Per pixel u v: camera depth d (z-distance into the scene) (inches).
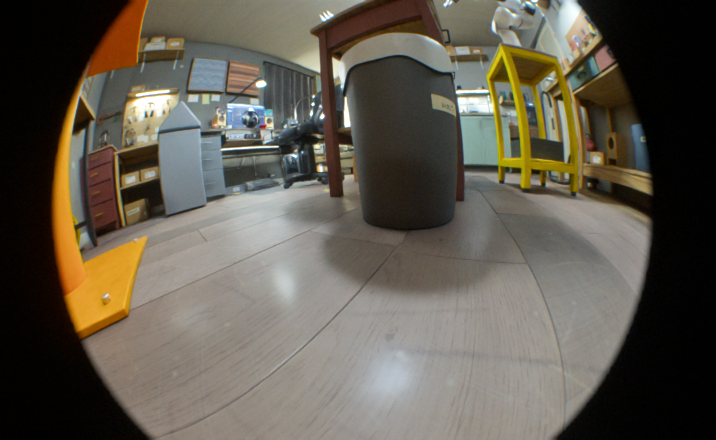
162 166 28.19
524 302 3.59
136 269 5.70
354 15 19.05
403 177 11.18
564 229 6.65
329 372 3.15
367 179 13.04
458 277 6.17
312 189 47.28
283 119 108.83
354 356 3.62
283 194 43.20
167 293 4.98
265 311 5.31
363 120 11.67
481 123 76.98
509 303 3.90
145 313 3.06
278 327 4.62
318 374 3.08
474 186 30.08
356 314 5.20
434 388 2.31
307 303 5.85
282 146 110.28
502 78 24.55
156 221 27.07
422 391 2.32
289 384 2.70
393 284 6.57
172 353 2.24
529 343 2.15
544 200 14.67
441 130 10.20
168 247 10.92
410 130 10.17
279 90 100.31
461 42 73.74
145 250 9.62
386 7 15.96
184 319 3.90
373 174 12.38
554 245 5.65
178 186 33.25
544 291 3.47
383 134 10.94
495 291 4.72
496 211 13.53
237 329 4.24
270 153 102.26
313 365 3.34
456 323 4.03
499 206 14.97
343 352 3.77
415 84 9.21
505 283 4.89
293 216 19.17
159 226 20.62
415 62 8.73
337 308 5.56
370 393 2.52
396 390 2.50
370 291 6.32
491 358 2.45
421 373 2.81
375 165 12.04
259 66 82.27
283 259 9.38
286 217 19.00
